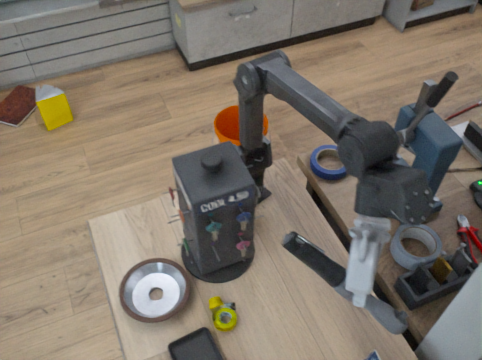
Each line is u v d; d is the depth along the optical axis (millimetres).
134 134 2675
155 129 2699
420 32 3290
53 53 2885
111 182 2455
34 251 2196
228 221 939
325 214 1502
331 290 1058
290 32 3062
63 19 2760
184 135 2668
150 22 2989
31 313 2005
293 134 2669
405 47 3181
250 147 1064
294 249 758
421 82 2950
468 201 1288
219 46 2925
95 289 2073
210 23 2783
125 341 988
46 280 2102
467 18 3397
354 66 3054
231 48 2971
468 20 3381
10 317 1994
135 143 2630
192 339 986
